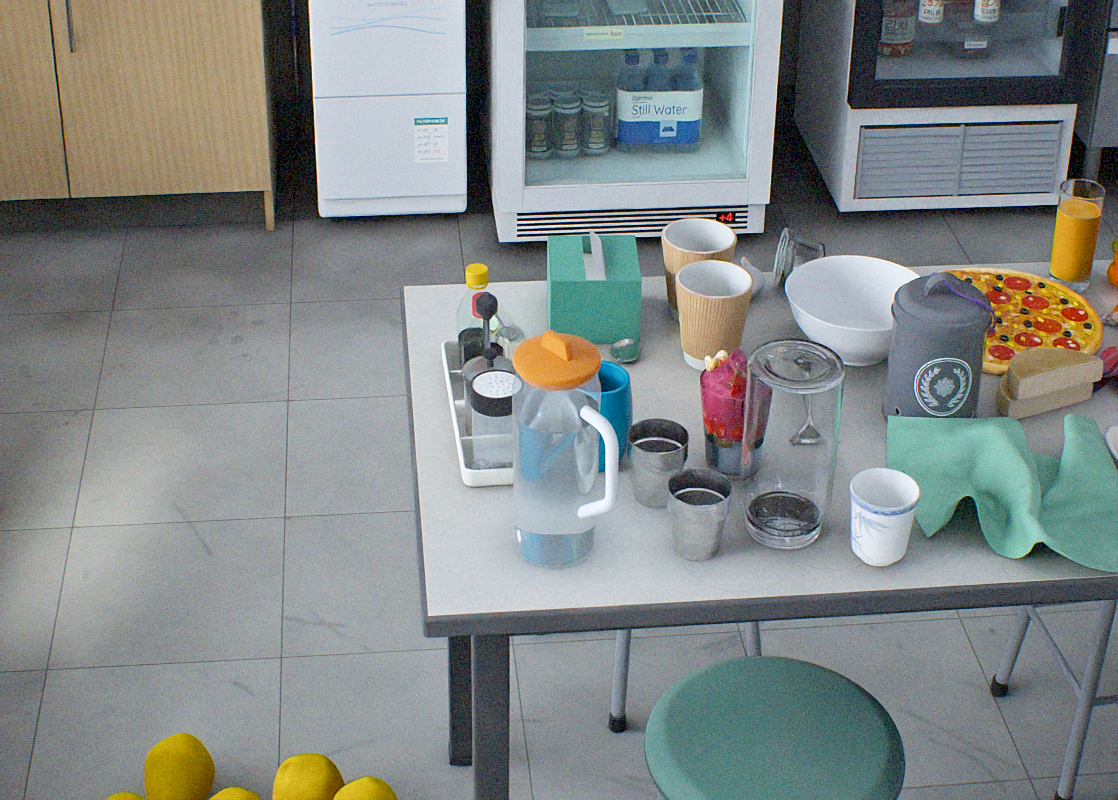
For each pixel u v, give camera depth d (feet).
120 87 14.280
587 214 14.657
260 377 13.217
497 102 14.293
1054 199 15.351
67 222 15.013
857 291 8.680
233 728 10.225
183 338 13.647
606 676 10.626
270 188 14.796
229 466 12.302
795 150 16.431
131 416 12.781
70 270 14.474
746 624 10.470
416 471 7.673
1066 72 14.747
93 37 14.074
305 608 11.094
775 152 16.390
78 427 12.661
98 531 11.693
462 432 7.876
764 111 14.273
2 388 13.055
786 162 16.226
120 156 14.540
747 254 14.823
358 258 14.686
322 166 14.791
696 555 7.171
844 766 7.692
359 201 15.009
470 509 7.456
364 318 13.917
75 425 12.680
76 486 12.091
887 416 8.008
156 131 14.476
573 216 14.653
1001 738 10.230
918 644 10.888
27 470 12.232
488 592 7.020
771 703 8.011
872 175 15.072
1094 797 9.855
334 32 14.289
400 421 12.774
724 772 7.657
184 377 13.205
